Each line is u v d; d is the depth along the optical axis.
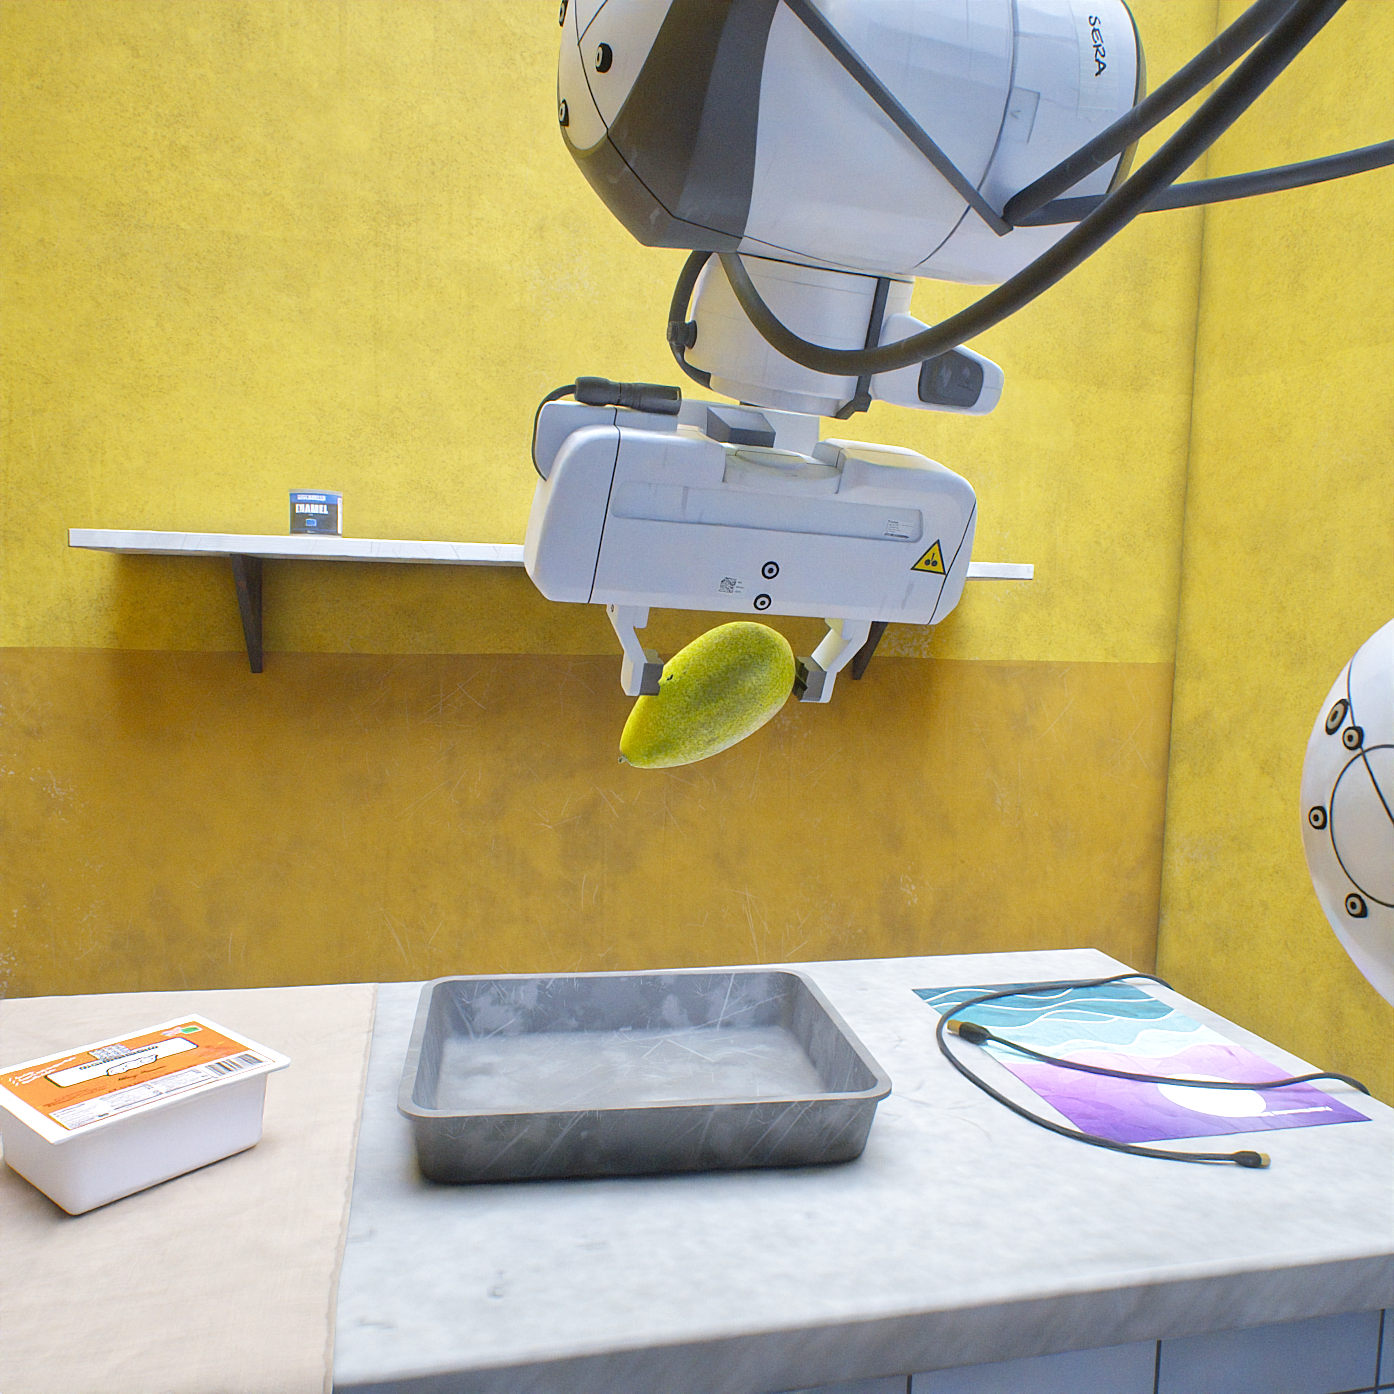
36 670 1.704
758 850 1.992
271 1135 0.712
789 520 0.490
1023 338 2.018
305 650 1.789
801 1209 0.645
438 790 1.856
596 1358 0.525
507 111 1.785
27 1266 0.569
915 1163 0.702
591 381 0.454
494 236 1.797
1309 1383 0.659
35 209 1.649
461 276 1.792
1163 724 2.155
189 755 1.764
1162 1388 0.636
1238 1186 0.685
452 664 1.843
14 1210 0.620
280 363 1.743
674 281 1.868
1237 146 1.989
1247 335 1.961
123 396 1.697
